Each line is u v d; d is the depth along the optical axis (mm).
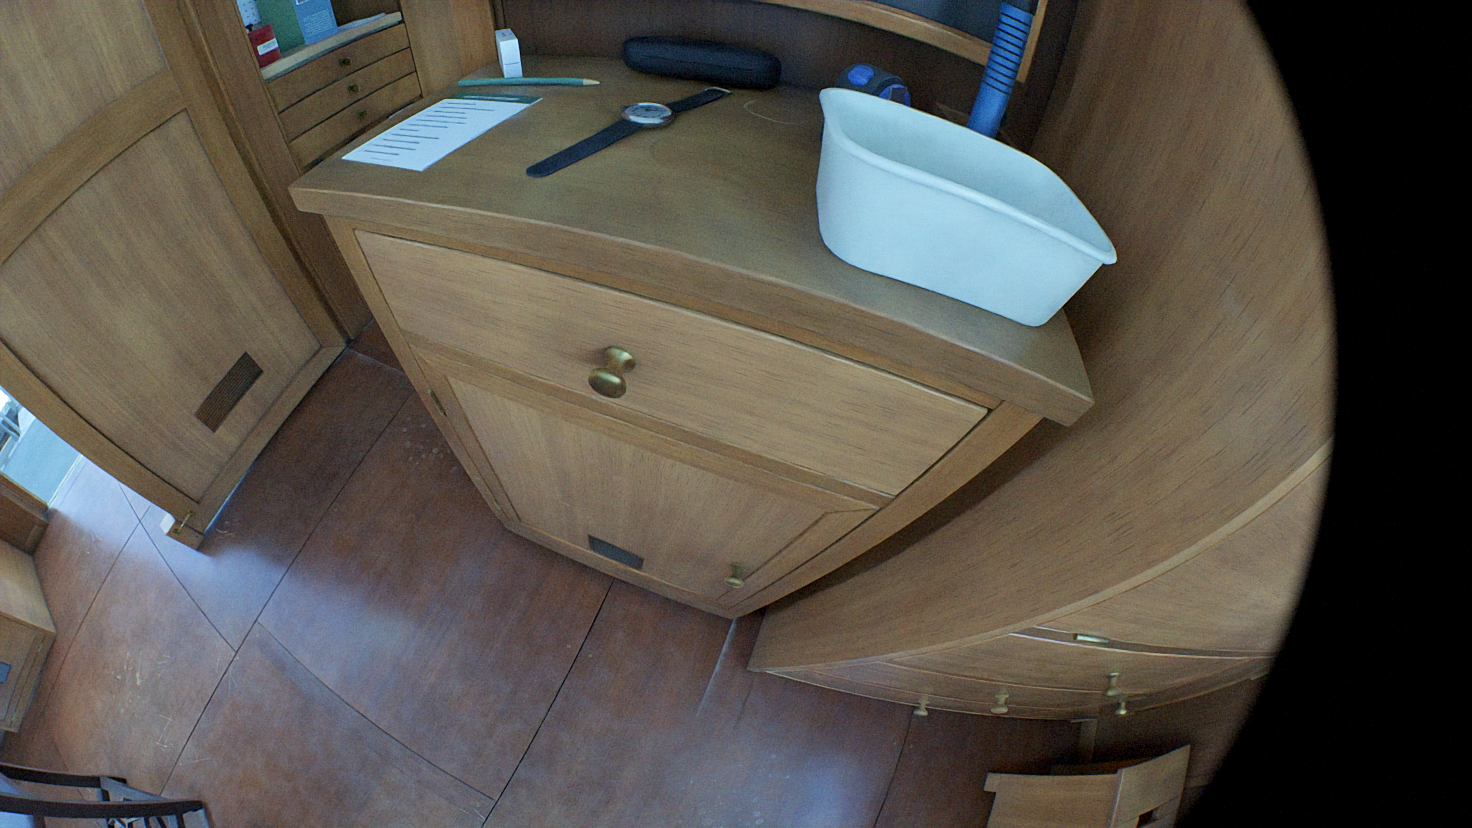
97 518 1017
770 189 235
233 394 1132
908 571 363
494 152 287
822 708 674
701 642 814
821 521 361
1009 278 144
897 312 169
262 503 1077
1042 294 138
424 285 359
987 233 136
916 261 166
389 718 732
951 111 230
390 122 363
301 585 929
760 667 685
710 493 420
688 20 375
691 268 205
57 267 509
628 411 365
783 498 368
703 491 423
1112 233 156
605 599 897
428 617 886
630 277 227
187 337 877
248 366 1165
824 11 256
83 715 548
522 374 397
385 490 1097
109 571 895
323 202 297
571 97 352
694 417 329
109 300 651
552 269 279
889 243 167
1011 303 152
